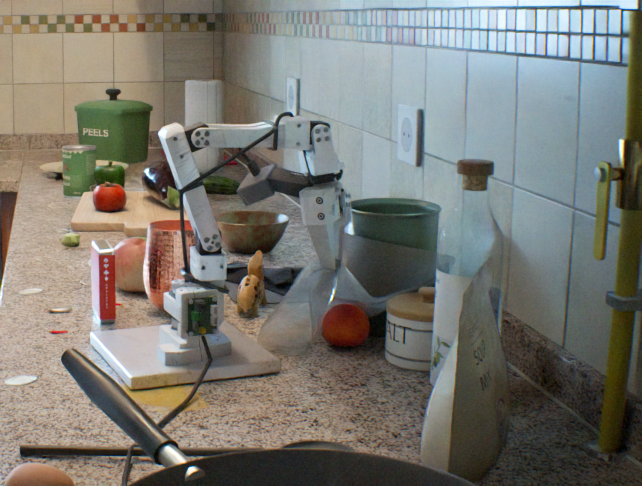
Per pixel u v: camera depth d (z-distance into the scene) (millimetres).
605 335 948
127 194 2233
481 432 836
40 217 2074
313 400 1058
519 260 1149
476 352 841
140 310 1405
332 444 918
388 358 1166
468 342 832
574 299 1015
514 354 1130
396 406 1032
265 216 1813
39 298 1467
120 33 3132
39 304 1436
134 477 878
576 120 1008
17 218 2065
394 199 1347
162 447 712
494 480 845
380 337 1266
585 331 989
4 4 3086
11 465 902
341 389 1088
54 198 2295
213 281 1168
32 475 792
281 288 1497
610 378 868
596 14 956
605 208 840
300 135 1153
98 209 2033
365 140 1745
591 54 970
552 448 903
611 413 869
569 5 1012
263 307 1413
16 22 3096
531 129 1114
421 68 1464
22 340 1271
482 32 1240
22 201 2259
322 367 1161
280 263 1668
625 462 857
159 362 1138
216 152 2664
